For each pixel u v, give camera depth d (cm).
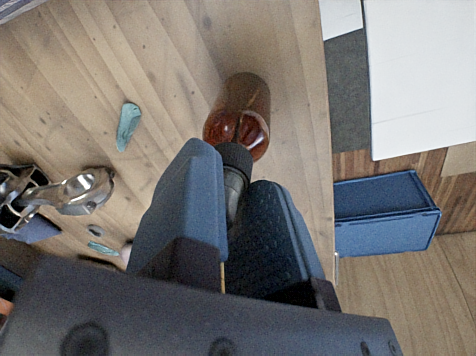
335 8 76.8
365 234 120.6
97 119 20.8
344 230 120.8
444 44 16.3
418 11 15.2
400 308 135.5
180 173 6.5
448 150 109.2
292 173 21.8
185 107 18.6
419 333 121.6
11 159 27.6
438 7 14.6
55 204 22.1
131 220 33.3
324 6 77.0
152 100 18.6
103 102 19.4
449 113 20.1
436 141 22.5
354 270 164.1
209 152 7.3
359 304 146.5
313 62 14.6
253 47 14.6
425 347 115.2
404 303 136.6
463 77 17.6
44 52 16.7
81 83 18.3
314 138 18.7
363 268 162.7
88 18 14.6
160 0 13.3
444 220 146.9
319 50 14.0
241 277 8.3
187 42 15.0
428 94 19.4
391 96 20.2
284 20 13.2
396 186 120.0
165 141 21.5
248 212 9.7
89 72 17.5
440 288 133.8
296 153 20.1
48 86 19.0
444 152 110.9
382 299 143.4
